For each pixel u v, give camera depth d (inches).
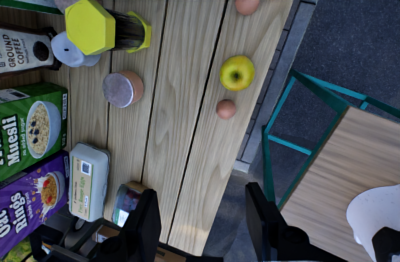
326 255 3.41
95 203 24.71
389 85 42.41
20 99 18.23
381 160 17.26
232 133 20.04
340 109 17.72
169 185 24.25
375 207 17.14
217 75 18.42
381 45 40.40
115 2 18.29
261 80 17.69
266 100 49.30
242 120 19.34
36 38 18.53
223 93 18.87
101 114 22.97
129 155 24.09
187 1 16.88
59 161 25.15
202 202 23.98
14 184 20.37
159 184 24.57
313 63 44.24
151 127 22.00
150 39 18.70
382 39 40.04
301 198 20.27
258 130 52.40
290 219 21.42
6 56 16.74
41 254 84.48
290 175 54.66
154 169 23.94
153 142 22.63
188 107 20.17
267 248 3.93
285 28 43.23
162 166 23.50
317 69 44.46
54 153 25.30
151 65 19.55
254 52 17.04
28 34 18.01
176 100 20.21
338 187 18.97
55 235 75.92
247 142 54.42
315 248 3.56
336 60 43.05
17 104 18.04
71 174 23.60
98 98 22.31
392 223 15.54
